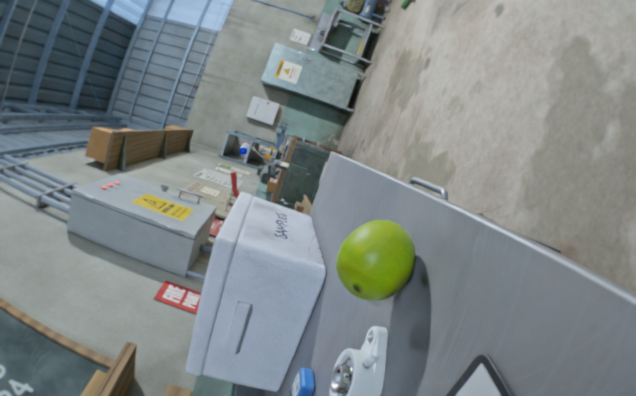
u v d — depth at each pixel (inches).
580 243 37.14
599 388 3.58
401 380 9.87
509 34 66.40
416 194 13.69
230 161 196.20
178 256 49.18
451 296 9.16
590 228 35.98
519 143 56.86
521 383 5.42
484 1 81.29
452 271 9.55
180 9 215.09
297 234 28.19
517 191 54.37
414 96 120.43
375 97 177.43
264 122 232.77
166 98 226.66
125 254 48.20
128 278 42.84
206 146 228.85
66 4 133.08
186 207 59.97
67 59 160.26
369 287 10.76
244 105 229.16
